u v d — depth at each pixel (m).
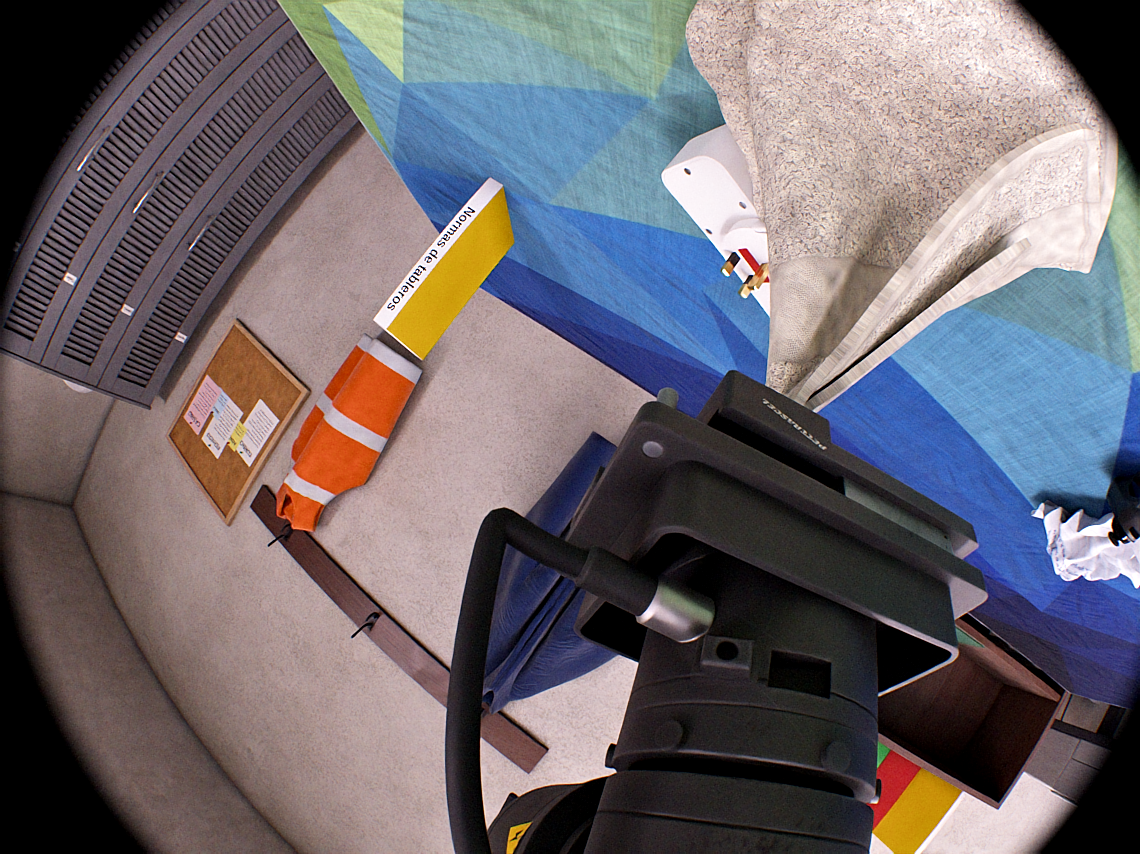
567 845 0.094
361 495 1.493
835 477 0.115
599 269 0.628
